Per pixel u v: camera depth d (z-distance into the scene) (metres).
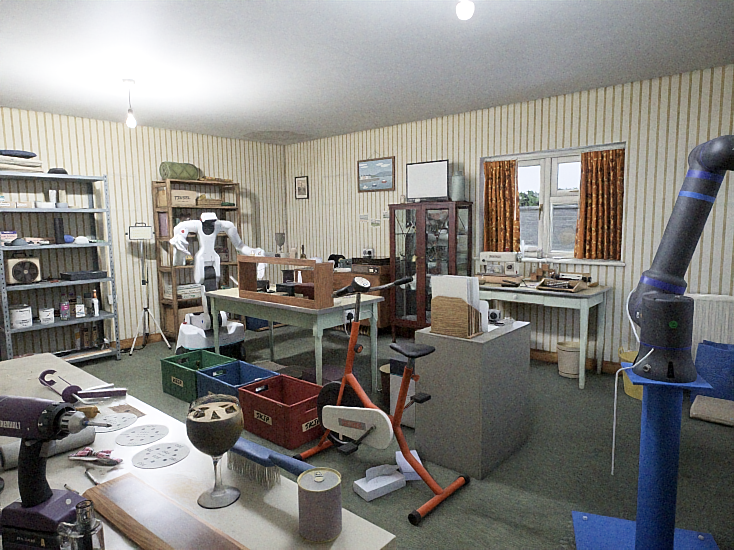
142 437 1.187
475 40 2.866
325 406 2.640
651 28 2.726
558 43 2.937
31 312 4.215
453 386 2.499
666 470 1.721
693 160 1.797
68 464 1.061
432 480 2.282
